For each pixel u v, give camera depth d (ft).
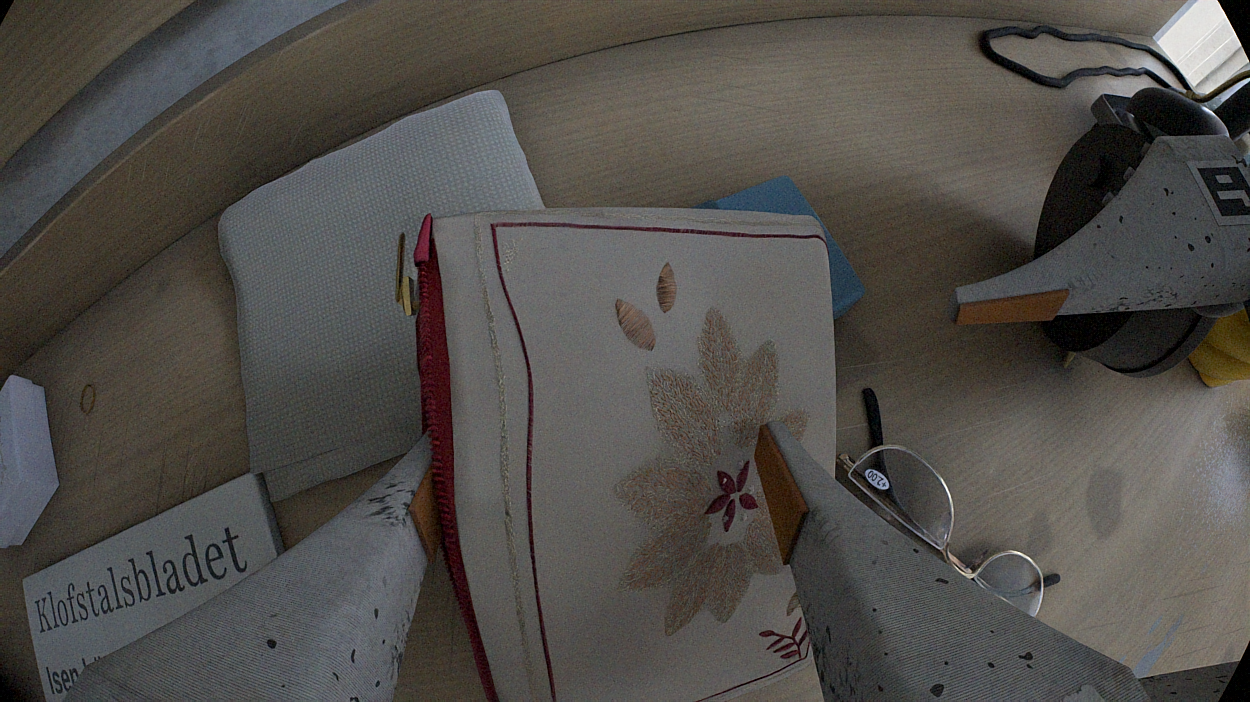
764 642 0.374
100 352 0.618
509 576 0.241
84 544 0.509
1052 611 0.460
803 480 0.248
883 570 0.181
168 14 0.348
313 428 0.544
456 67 0.664
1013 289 0.253
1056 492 0.512
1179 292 0.191
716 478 0.317
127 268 0.642
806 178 0.656
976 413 0.553
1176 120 0.267
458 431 0.251
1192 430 0.512
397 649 0.188
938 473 0.488
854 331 0.590
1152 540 0.466
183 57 0.442
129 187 0.508
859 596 0.171
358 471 0.556
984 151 0.679
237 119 0.542
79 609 0.446
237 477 0.527
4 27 0.207
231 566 0.488
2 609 0.447
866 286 0.607
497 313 0.293
